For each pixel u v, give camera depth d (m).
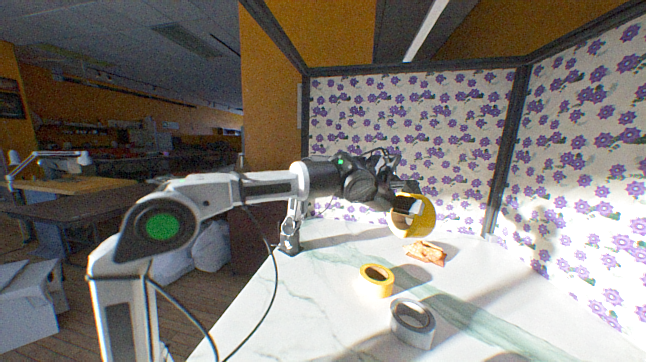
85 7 2.633
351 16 1.678
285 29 1.821
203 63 4.524
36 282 1.163
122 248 0.182
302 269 0.755
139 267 0.212
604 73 0.598
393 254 0.873
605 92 0.592
